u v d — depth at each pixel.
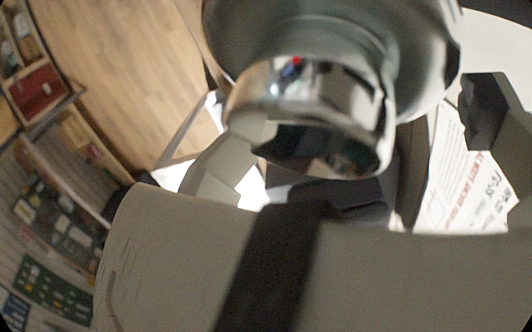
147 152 1.916
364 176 0.050
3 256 0.554
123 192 1.881
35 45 0.899
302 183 0.586
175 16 1.084
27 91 0.867
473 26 0.115
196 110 1.186
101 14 0.986
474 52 0.133
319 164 0.052
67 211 1.276
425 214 0.416
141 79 1.392
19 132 0.804
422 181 0.426
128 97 1.498
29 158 0.874
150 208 0.061
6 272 0.522
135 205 0.070
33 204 0.944
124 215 0.072
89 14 0.960
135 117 1.636
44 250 1.004
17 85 0.752
